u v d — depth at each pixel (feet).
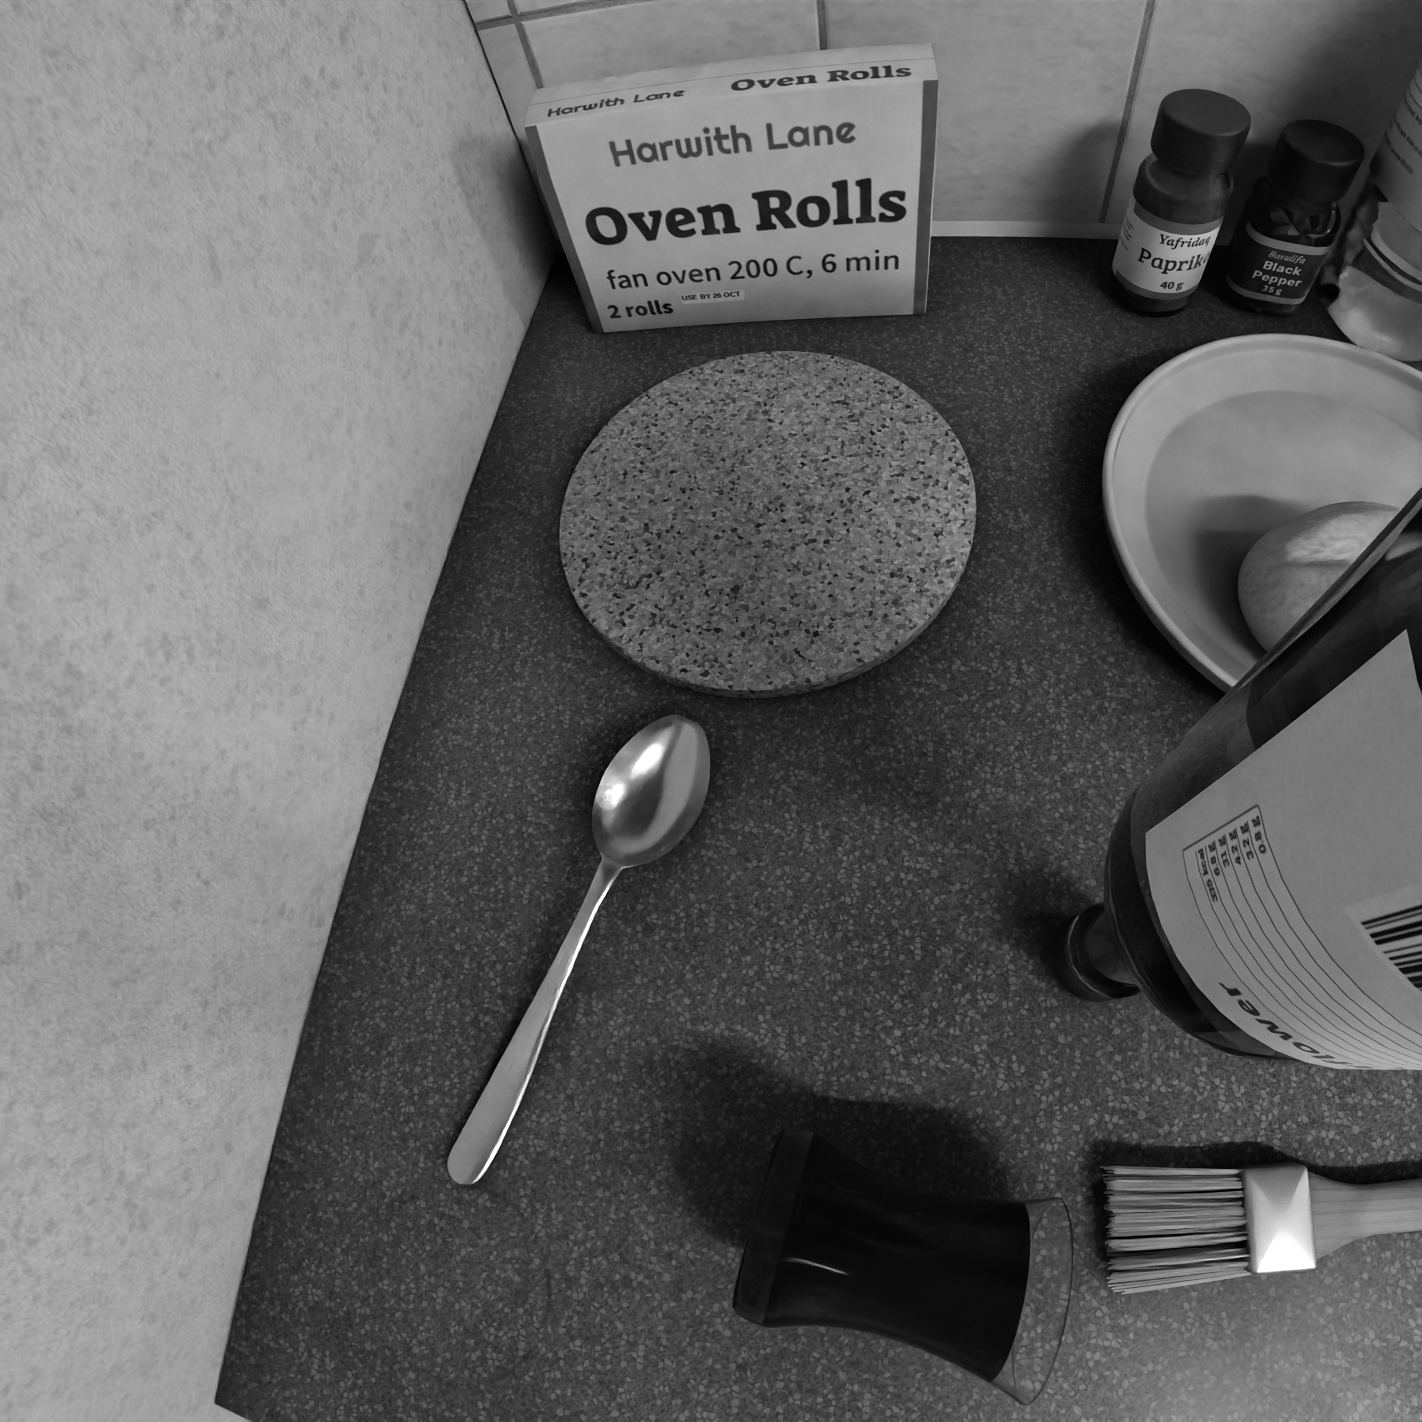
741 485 1.176
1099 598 1.025
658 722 1.024
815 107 0.993
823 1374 0.729
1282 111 1.023
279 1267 0.869
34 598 0.616
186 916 0.805
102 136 0.607
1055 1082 0.805
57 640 0.641
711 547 1.140
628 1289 0.800
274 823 0.936
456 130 1.165
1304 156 0.929
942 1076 0.832
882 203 1.115
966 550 1.058
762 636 1.064
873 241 1.179
